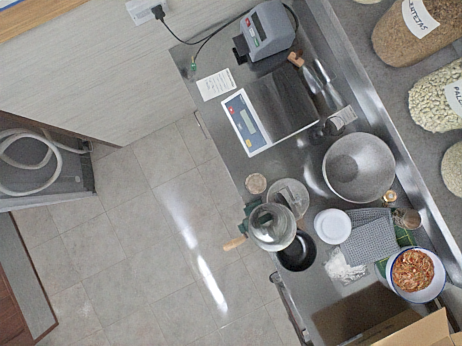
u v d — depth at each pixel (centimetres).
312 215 86.9
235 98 84.2
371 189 81.6
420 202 82.2
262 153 87.9
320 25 88.4
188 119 179.2
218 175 177.6
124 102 117.3
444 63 51.5
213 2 81.8
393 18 44.4
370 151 83.1
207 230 176.0
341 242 80.0
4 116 86.3
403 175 83.9
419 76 51.4
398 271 83.3
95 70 86.1
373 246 84.2
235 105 84.4
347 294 85.8
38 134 120.4
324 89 88.8
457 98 39.3
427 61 51.5
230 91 88.8
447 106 42.2
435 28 38.9
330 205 87.1
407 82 51.3
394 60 48.9
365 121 88.3
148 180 177.5
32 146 123.5
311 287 85.9
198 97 88.7
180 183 177.4
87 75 86.6
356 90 86.4
